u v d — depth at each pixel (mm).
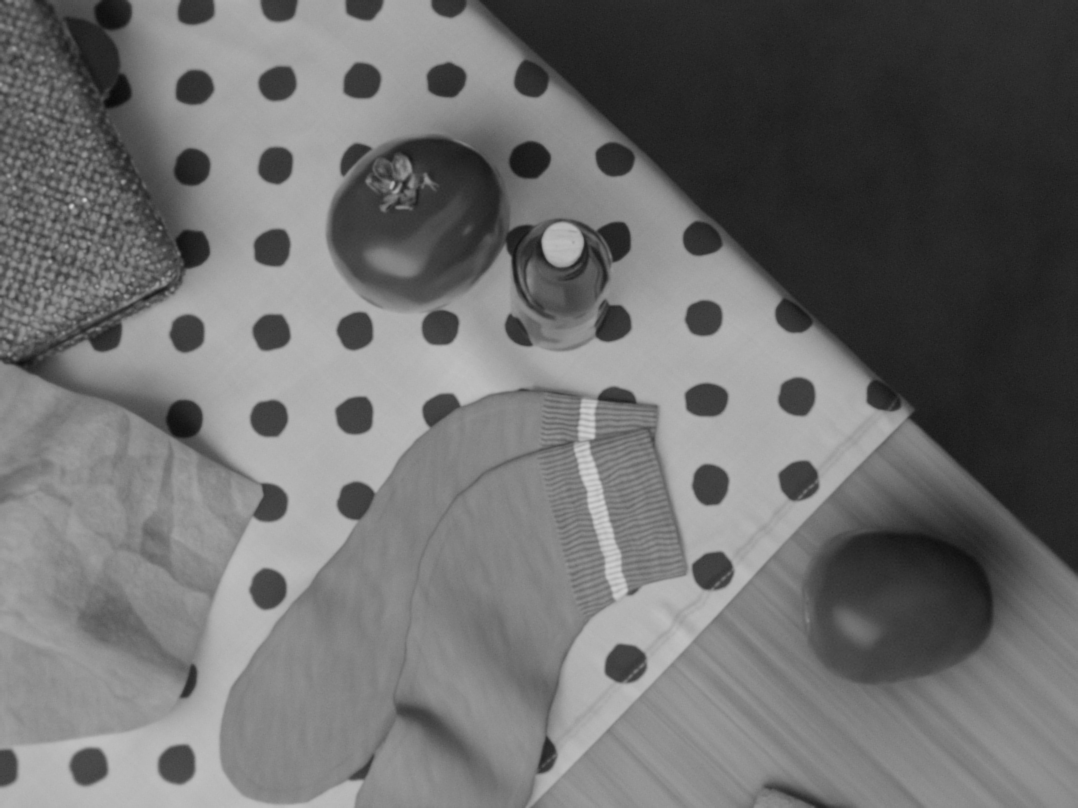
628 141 1108
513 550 1063
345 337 1085
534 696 1045
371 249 1035
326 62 1108
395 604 1059
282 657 1055
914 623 1005
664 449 1076
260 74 1107
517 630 1057
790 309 1088
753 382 1082
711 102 2022
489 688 1044
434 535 1065
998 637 1062
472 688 1045
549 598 1061
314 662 1053
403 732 1036
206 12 1113
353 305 1088
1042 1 2040
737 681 1058
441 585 1058
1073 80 2027
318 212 1095
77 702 1053
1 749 1051
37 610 1023
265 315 1087
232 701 1053
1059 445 1970
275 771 1047
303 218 1095
